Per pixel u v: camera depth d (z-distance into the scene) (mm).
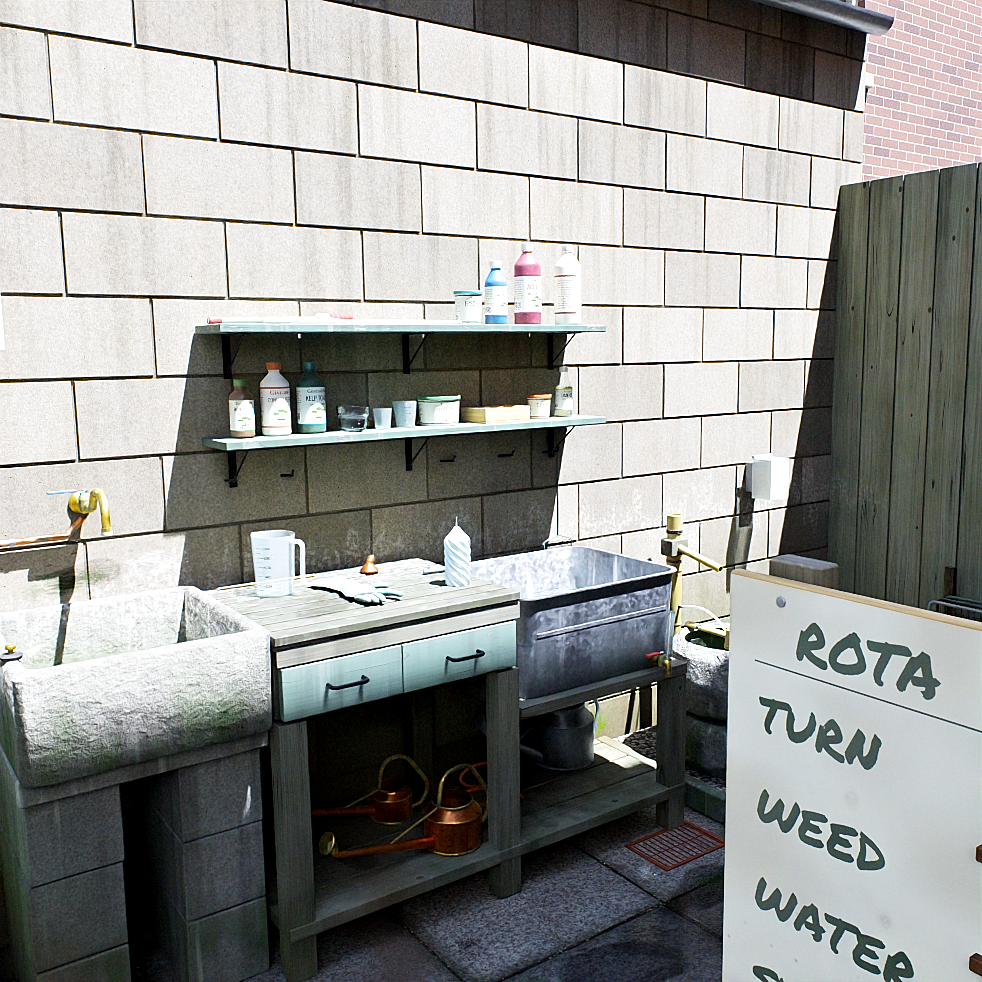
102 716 1920
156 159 2409
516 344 3100
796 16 3685
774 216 3737
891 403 3844
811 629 546
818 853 556
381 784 2735
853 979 545
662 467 3538
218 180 2502
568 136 3129
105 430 2408
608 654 2750
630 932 2438
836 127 3894
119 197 2367
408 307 2863
